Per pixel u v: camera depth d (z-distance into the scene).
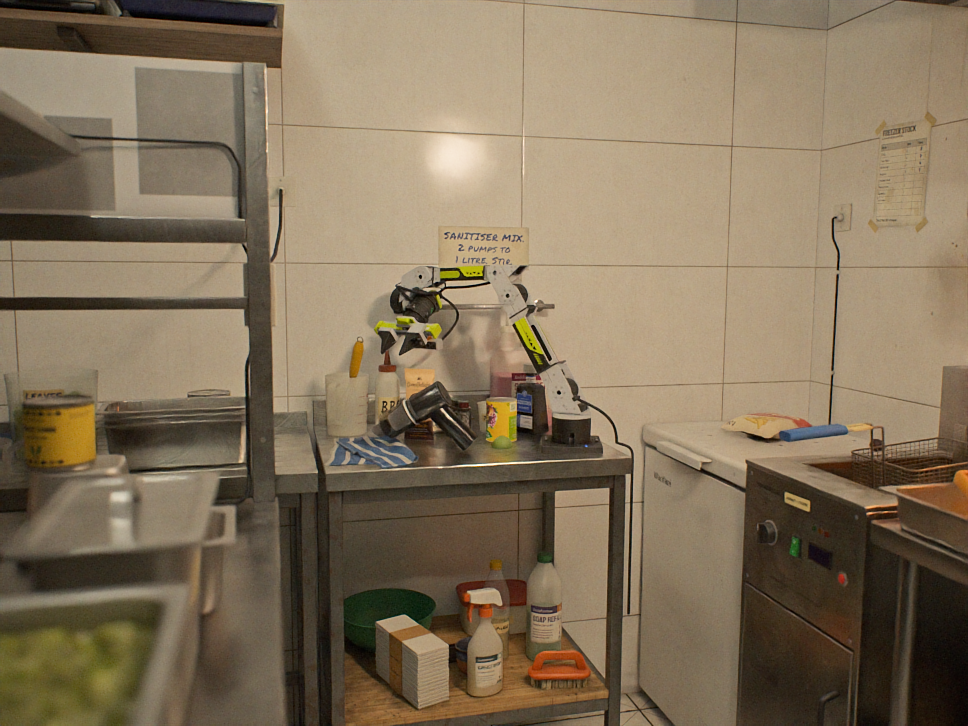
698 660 2.196
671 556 2.334
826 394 2.565
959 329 2.063
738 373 2.577
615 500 1.927
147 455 1.744
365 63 2.205
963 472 1.466
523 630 2.284
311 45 2.167
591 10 2.341
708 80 2.449
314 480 1.735
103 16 1.774
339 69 2.191
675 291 2.495
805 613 1.699
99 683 0.521
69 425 1.292
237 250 2.176
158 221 1.482
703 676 2.172
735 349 2.565
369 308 2.276
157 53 2.008
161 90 1.486
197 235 1.501
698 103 2.449
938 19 2.107
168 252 2.135
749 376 2.587
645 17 2.382
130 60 1.468
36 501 1.283
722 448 2.149
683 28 2.413
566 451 1.937
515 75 2.307
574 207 2.390
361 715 1.858
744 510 1.966
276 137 2.170
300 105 2.176
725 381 2.569
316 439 2.096
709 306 2.528
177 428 1.751
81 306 1.482
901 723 1.489
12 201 1.446
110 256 2.103
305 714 1.800
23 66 1.428
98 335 2.115
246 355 2.210
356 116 2.214
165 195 1.506
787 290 2.588
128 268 2.116
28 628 0.605
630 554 2.018
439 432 2.168
